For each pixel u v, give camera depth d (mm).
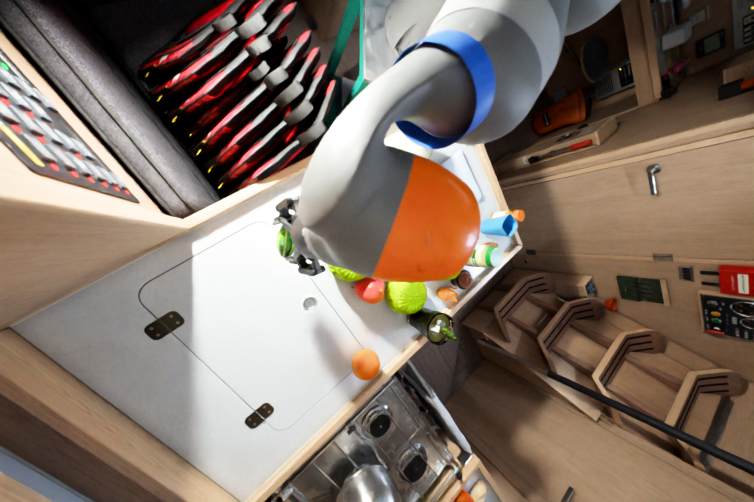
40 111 296
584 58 1748
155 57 665
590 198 1451
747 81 1049
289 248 457
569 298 1851
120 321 447
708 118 1035
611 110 1871
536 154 1721
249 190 506
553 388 1526
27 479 375
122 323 448
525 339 1736
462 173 768
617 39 1820
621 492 1163
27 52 391
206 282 501
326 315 616
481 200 828
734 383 1312
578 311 1737
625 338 1534
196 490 483
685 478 1104
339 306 630
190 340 495
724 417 1315
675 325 1508
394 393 739
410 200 183
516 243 902
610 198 1374
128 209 276
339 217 178
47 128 282
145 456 441
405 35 727
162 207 502
